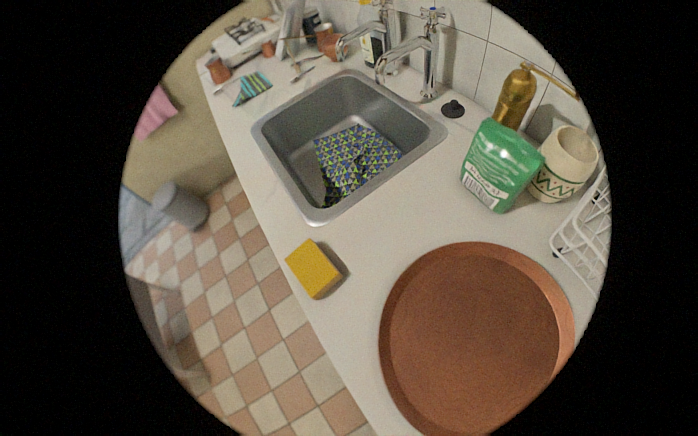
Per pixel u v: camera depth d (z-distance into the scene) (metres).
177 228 1.707
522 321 0.296
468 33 0.400
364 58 0.634
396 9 0.503
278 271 1.376
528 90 0.274
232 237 1.556
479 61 0.426
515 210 0.374
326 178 0.663
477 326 0.306
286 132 0.683
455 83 0.522
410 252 0.375
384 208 0.422
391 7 0.511
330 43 0.638
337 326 0.343
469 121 0.484
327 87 0.657
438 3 0.399
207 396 1.082
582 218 0.343
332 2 0.686
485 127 0.300
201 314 1.330
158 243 1.679
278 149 0.683
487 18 0.340
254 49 0.763
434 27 0.388
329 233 0.419
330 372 1.074
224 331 1.256
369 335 0.329
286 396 1.048
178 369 1.176
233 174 1.842
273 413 1.014
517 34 0.315
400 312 0.335
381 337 0.311
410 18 0.491
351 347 0.326
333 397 1.017
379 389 0.294
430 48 0.426
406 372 0.297
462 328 0.309
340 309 0.354
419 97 0.548
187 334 1.281
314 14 0.707
